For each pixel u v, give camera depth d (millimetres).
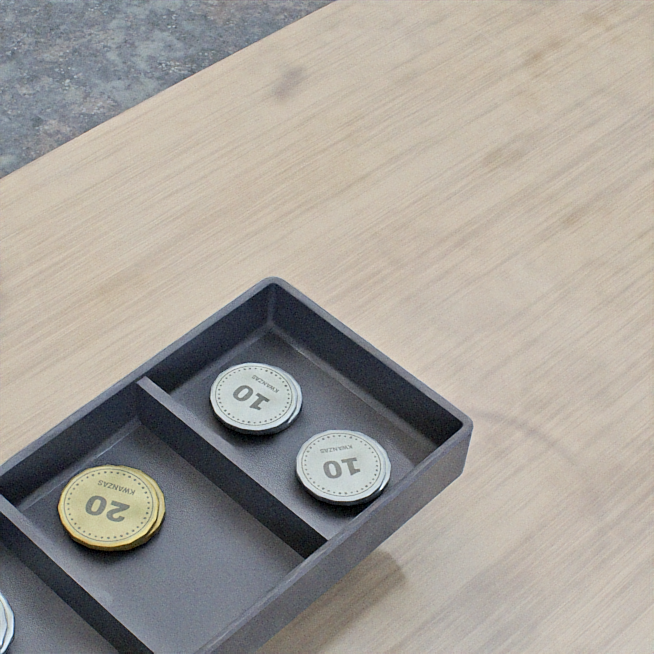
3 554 366
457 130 525
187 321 461
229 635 339
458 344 463
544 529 422
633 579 413
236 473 373
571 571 414
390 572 410
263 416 393
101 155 505
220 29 1995
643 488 433
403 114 528
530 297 478
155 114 520
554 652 397
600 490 432
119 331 457
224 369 408
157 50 1959
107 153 506
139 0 2025
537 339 467
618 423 448
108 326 458
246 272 476
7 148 1823
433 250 487
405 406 397
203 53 1961
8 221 483
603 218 503
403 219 495
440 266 483
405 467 392
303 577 352
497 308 474
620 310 477
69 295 464
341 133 520
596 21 572
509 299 476
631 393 456
